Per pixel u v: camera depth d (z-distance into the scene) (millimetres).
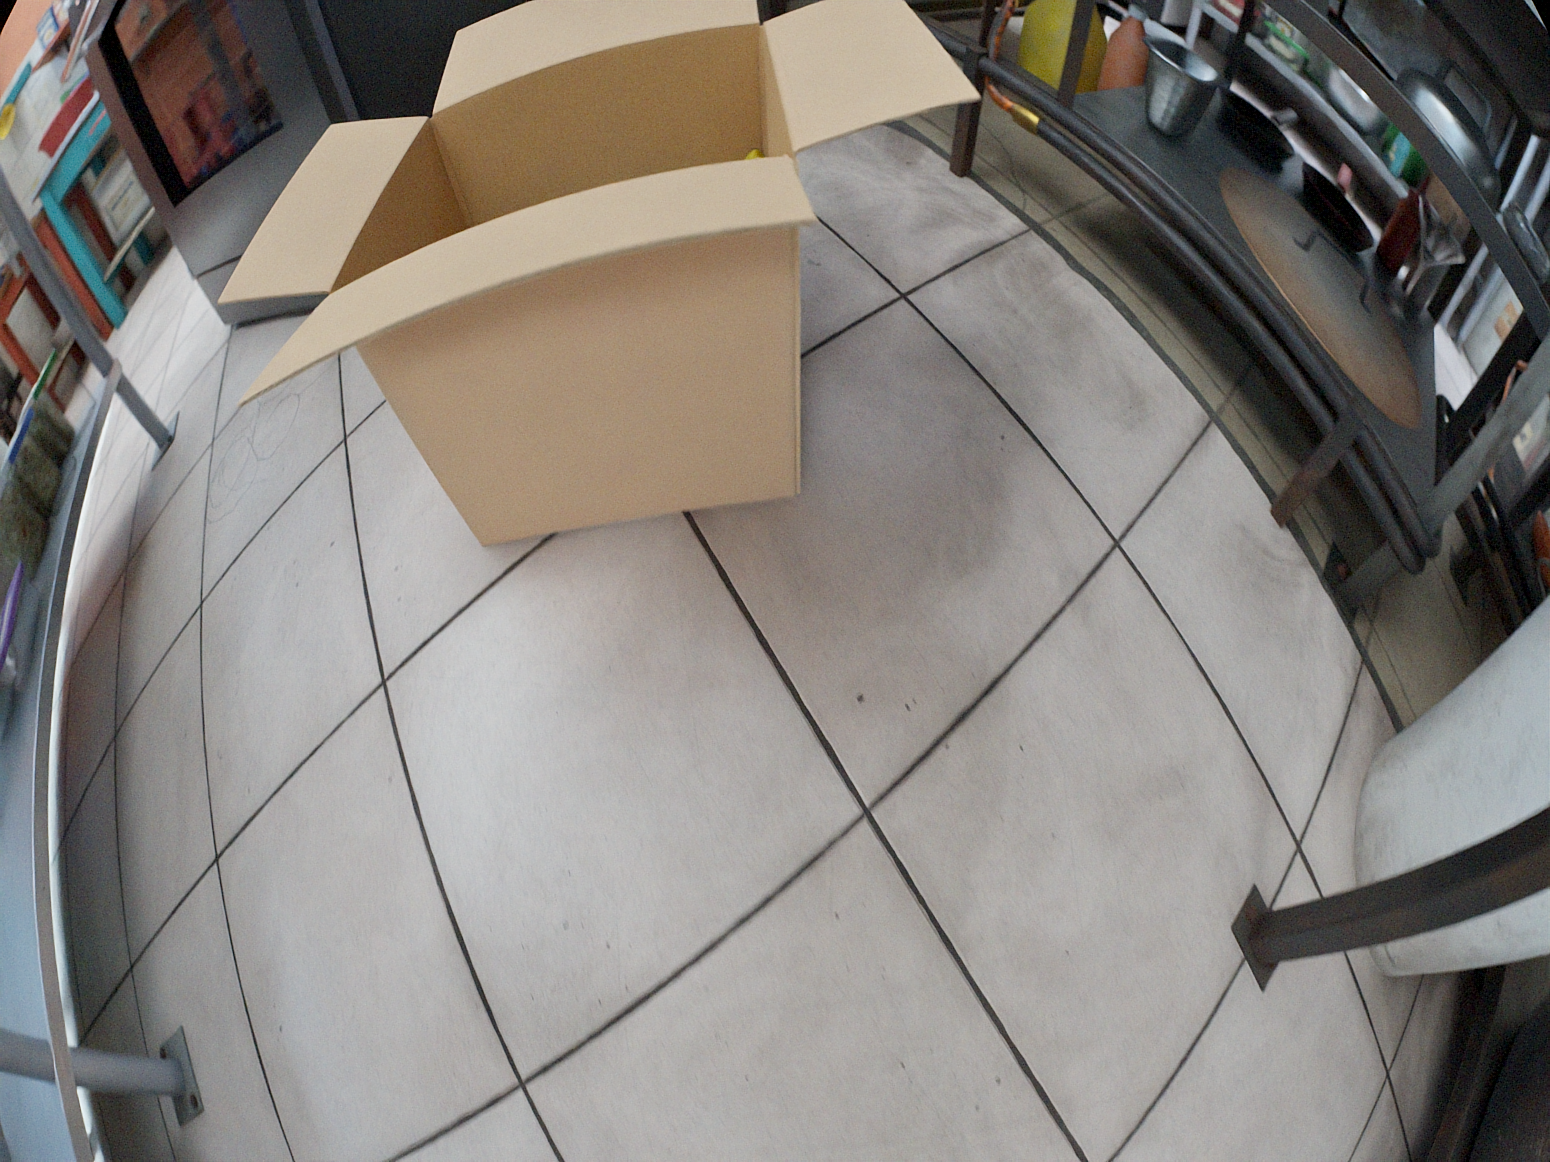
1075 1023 348
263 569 527
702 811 423
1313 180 529
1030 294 615
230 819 414
